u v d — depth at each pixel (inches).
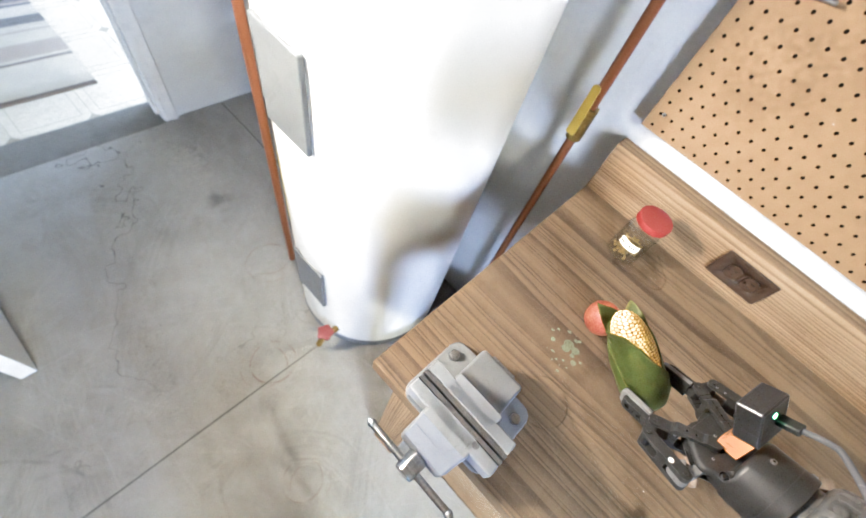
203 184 69.00
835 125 23.80
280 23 22.09
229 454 50.09
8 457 45.29
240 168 72.41
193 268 61.11
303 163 30.72
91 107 71.93
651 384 17.82
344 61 21.82
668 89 28.96
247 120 78.56
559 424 25.06
